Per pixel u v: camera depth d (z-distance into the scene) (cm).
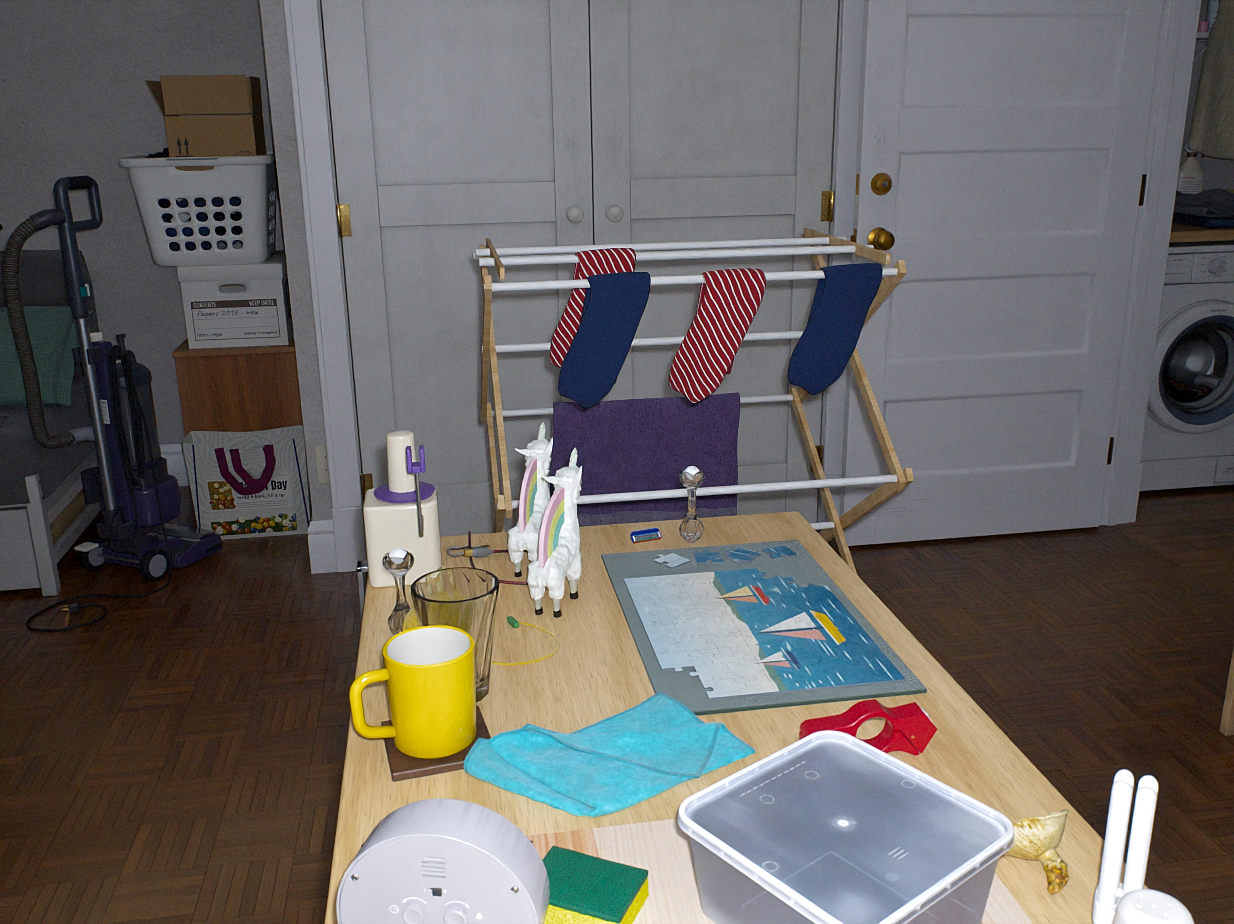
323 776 230.8
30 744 244.2
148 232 348.6
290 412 368.1
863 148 307.9
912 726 100.5
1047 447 345.9
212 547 344.1
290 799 223.2
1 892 197.7
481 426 330.7
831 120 319.6
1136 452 355.0
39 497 310.7
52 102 369.7
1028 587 315.5
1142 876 75.2
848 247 188.1
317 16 288.3
